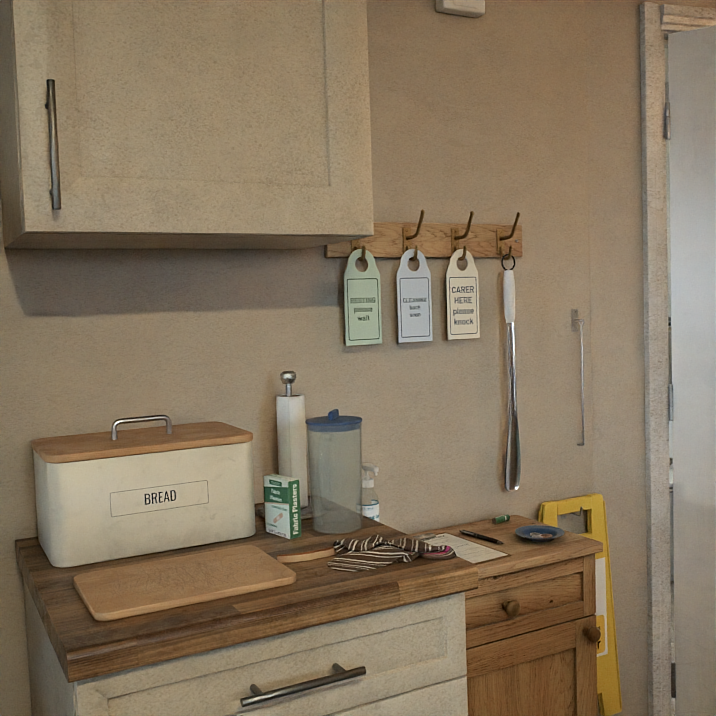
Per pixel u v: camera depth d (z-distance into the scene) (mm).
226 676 1154
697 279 2232
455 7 1929
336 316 1853
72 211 1276
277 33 1429
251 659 1163
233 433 1528
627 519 2270
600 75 2181
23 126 1239
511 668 1743
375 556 1349
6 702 1560
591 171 2187
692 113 2210
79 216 1281
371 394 1903
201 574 1278
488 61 2021
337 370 1860
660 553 2286
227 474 1494
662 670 2307
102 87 1297
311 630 1205
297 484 1504
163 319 1673
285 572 1274
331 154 1478
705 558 2270
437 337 1981
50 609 1181
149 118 1333
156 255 1661
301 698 1202
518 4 2057
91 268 1603
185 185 1357
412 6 1916
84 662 1036
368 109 1510
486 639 1699
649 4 2188
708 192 2202
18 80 1233
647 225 2221
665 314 2273
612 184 2206
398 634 1284
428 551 1378
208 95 1377
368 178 1515
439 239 1953
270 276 1777
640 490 2278
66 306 1584
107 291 1619
